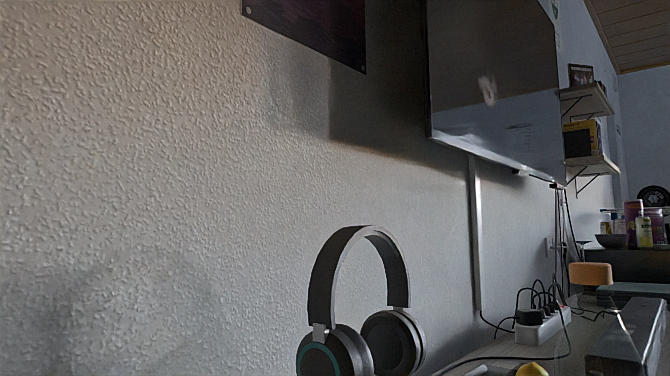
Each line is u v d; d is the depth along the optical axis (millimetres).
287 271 616
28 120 384
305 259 646
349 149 757
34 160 385
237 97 572
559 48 2312
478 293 1125
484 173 1266
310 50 698
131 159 454
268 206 598
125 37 461
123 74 455
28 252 376
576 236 2236
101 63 439
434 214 991
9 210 368
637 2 3284
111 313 425
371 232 502
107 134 437
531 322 1016
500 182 1370
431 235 970
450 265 1033
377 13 871
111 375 420
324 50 723
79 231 409
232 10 578
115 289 430
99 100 434
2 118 370
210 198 526
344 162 742
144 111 470
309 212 662
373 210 799
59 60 408
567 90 1969
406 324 514
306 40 689
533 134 1305
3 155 368
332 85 735
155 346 457
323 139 704
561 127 1636
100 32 440
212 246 522
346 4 786
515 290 1394
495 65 1077
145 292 454
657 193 3175
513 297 1373
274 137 619
